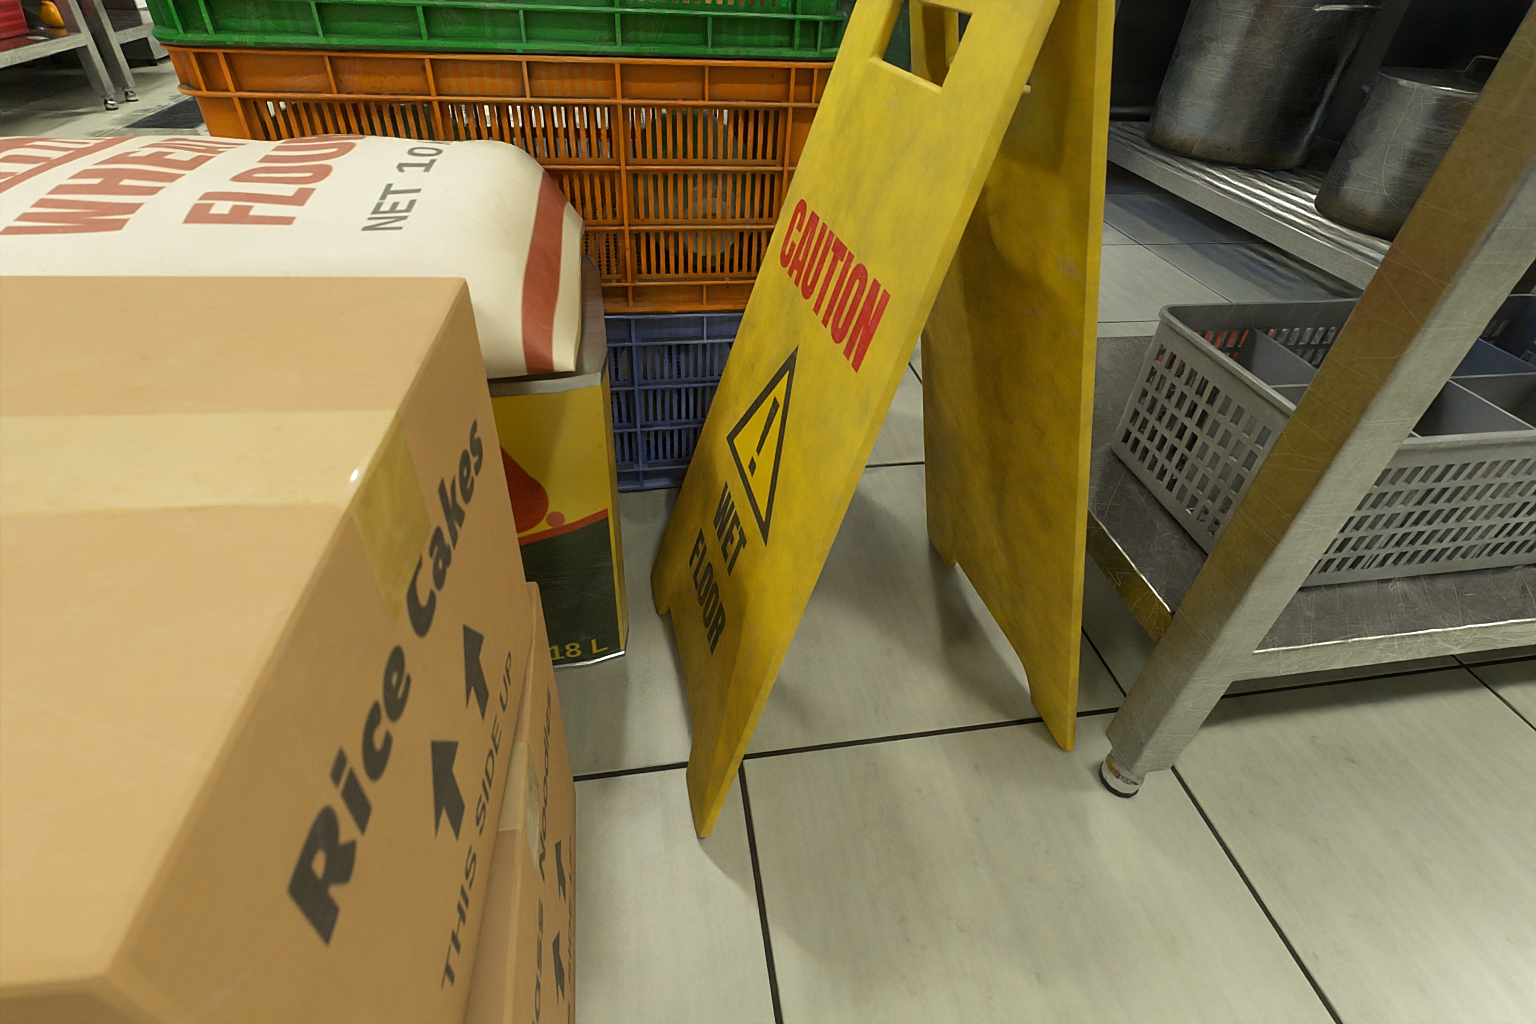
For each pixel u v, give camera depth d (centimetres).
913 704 69.9
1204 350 57.9
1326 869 59.3
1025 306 46.7
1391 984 52.9
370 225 41.9
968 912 55.4
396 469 21.8
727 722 55.0
